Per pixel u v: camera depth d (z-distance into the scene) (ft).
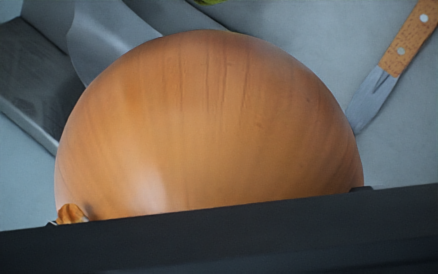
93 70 2.244
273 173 0.562
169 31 1.909
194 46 0.615
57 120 2.263
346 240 0.322
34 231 0.383
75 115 0.632
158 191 0.556
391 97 1.877
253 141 0.562
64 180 0.620
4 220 2.068
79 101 0.643
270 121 0.573
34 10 2.454
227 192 0.551
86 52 2.284
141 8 1.943
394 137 1.925
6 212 2.086
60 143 0.649
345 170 0.604
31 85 2.320
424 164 1.913
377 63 1.856
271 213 0.368
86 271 0.322
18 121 2.260
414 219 0.337
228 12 2.032
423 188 0.379
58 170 0.635
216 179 0.552
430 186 0.381
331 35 1.891
